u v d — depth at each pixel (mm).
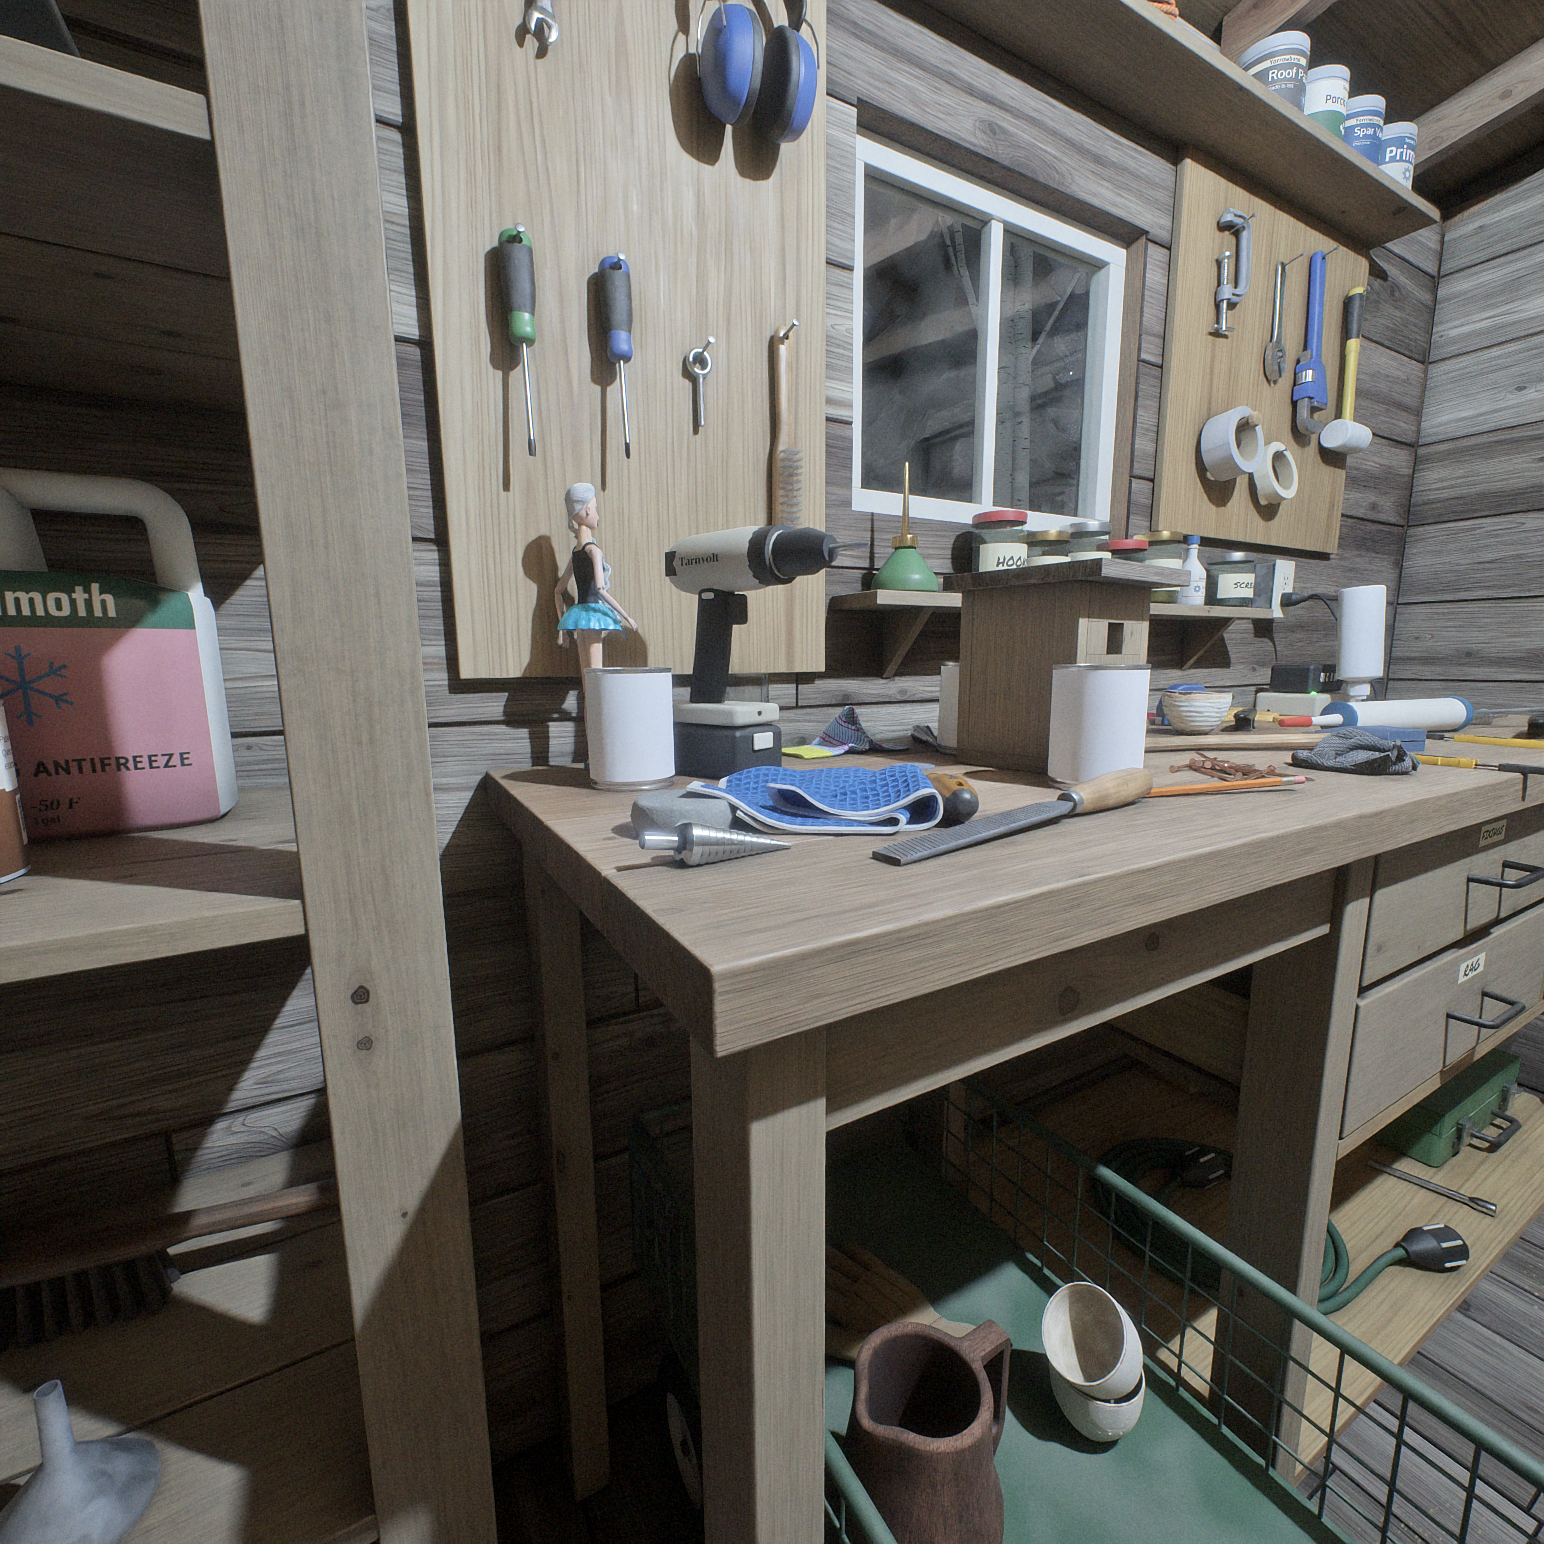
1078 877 391
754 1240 345
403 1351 418
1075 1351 707
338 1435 468
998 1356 611
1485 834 757
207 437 641
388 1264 407
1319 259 1392
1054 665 648
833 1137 1125
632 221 776
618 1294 968
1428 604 1776
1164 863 423
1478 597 1695
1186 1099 1368
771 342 874
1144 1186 1145
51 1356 523
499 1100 853
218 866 425
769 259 858
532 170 722
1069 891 383
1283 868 495
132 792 501
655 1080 954
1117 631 742
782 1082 341
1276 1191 691
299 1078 746
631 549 823
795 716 986
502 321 727
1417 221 1414
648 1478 903
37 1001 636
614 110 752
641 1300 988
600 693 643
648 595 840
